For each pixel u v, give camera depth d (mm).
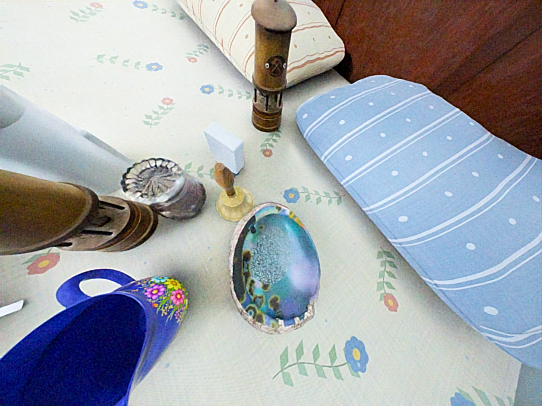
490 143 313
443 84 449
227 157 303
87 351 194
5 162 200
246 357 241
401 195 276
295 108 475
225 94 455
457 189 270
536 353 239
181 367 229
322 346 259
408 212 270
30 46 421
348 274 307
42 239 167
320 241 324
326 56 479
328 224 342
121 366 202
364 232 347
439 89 458
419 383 263
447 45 423
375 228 356
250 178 359
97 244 218
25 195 148
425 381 264
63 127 224
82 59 431
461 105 450
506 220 256
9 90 194
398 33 473
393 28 477
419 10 432
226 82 473
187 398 221
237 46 411
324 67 493
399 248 295
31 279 247
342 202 370
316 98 374
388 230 294
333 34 499
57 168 227
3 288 242
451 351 287
